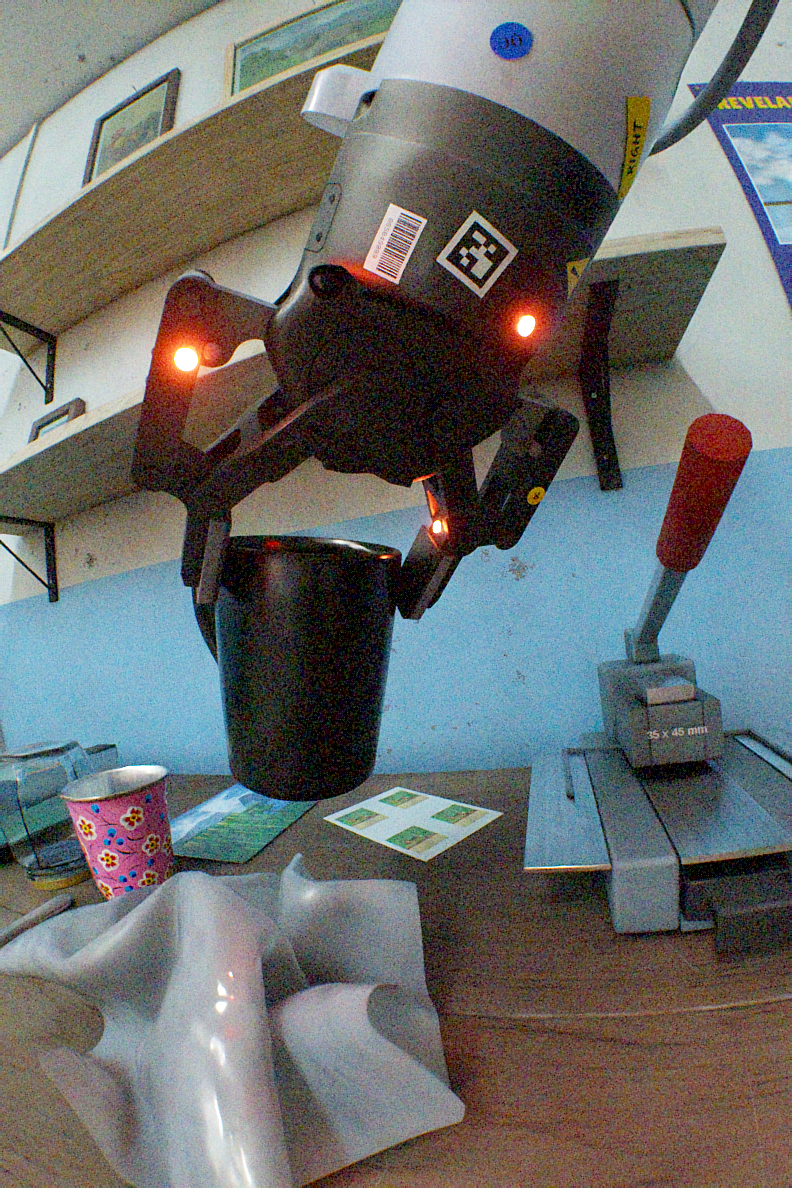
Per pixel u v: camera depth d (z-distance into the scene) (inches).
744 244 17.38
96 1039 6.61
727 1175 3.30
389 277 3.69
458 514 6.72
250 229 24.23
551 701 20.48
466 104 2.81
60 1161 3.88
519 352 4.56
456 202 3.26
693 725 12.16
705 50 16.61
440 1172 4.28
